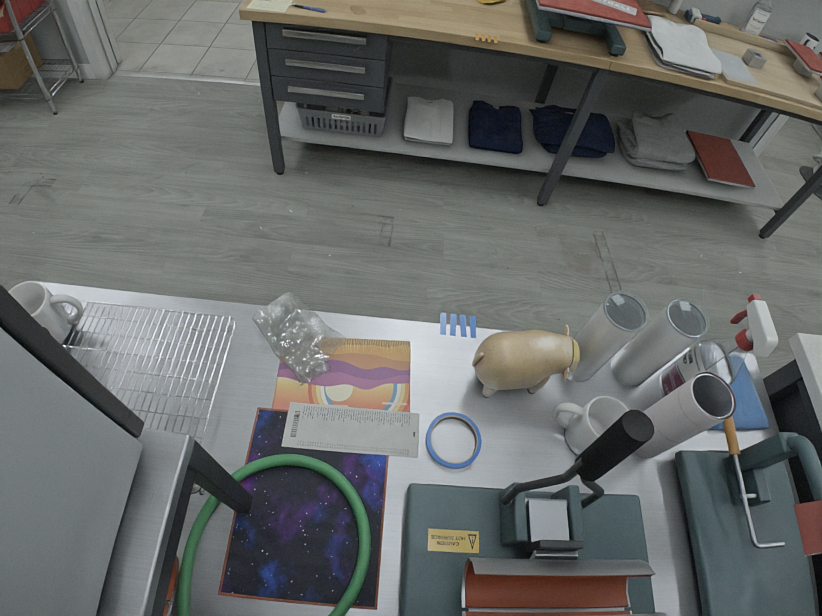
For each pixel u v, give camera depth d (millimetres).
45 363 261
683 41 1680
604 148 2144
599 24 1674
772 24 2051
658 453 773
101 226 1913
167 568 390
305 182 2194
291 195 2136
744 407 865
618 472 779
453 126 2247
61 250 1820
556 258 2110
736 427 840
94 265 1800
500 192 2314
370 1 1647
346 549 665
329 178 2227
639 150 2152
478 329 909
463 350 879
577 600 580
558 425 816
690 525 716
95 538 314
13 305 226
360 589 629
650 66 1635
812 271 2296
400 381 828
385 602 633
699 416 644
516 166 2146
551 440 799
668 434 713
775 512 726
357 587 624
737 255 2279
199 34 2856
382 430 771
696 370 774
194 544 630
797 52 1780
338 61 1700
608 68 1641
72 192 2000
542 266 2073
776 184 2697
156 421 736
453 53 2351
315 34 1590
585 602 578
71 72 2338
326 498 702
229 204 2062
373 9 1612
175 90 2493
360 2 1634
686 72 1652
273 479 708
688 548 716
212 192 2091
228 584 617
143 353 798
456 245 2083
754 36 1875
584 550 665
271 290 1836
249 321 860
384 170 2304
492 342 746
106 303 823
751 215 2482
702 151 2278
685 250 2247
